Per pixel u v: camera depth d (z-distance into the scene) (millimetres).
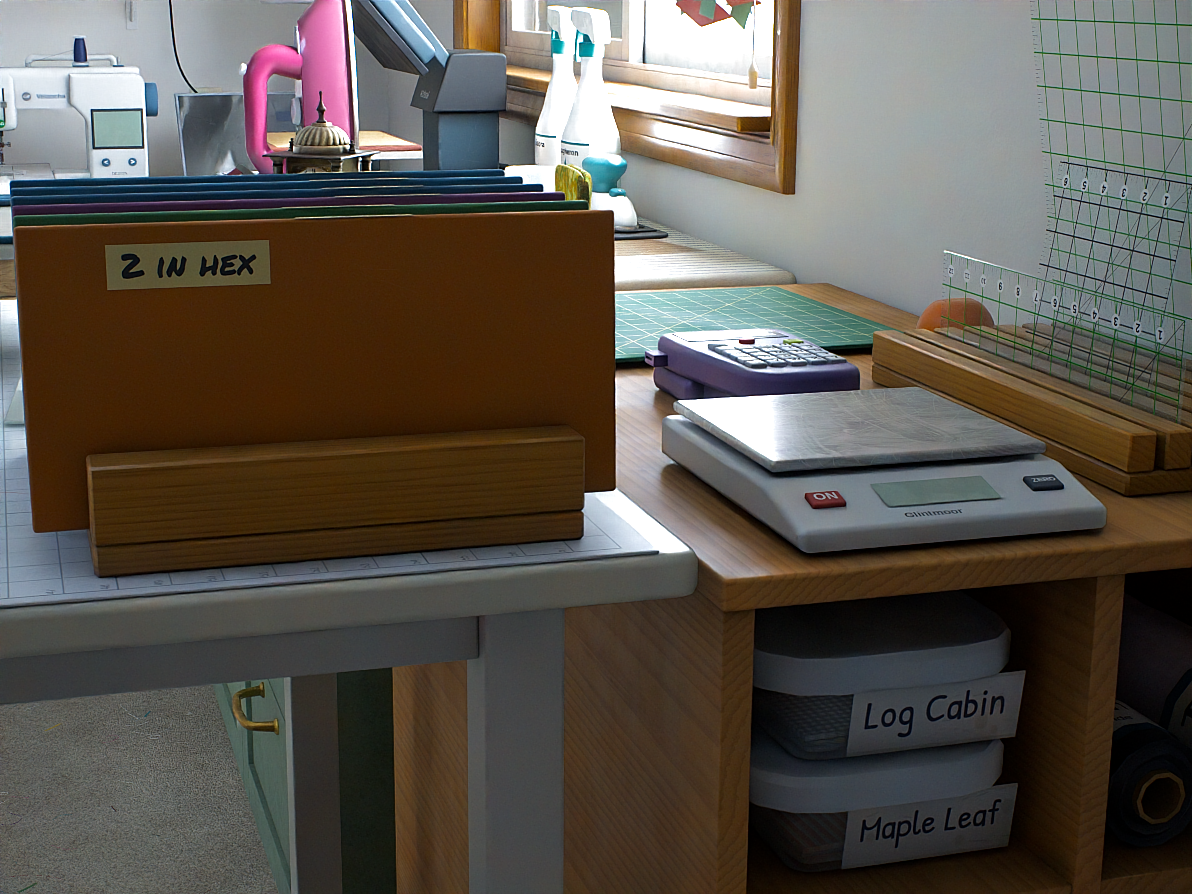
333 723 1819
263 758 2541
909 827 1115
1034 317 1328
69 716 3172
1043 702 1127
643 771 1145
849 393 1244
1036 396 1243
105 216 968
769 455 1078
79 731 3109
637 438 1288
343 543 957
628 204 2316
